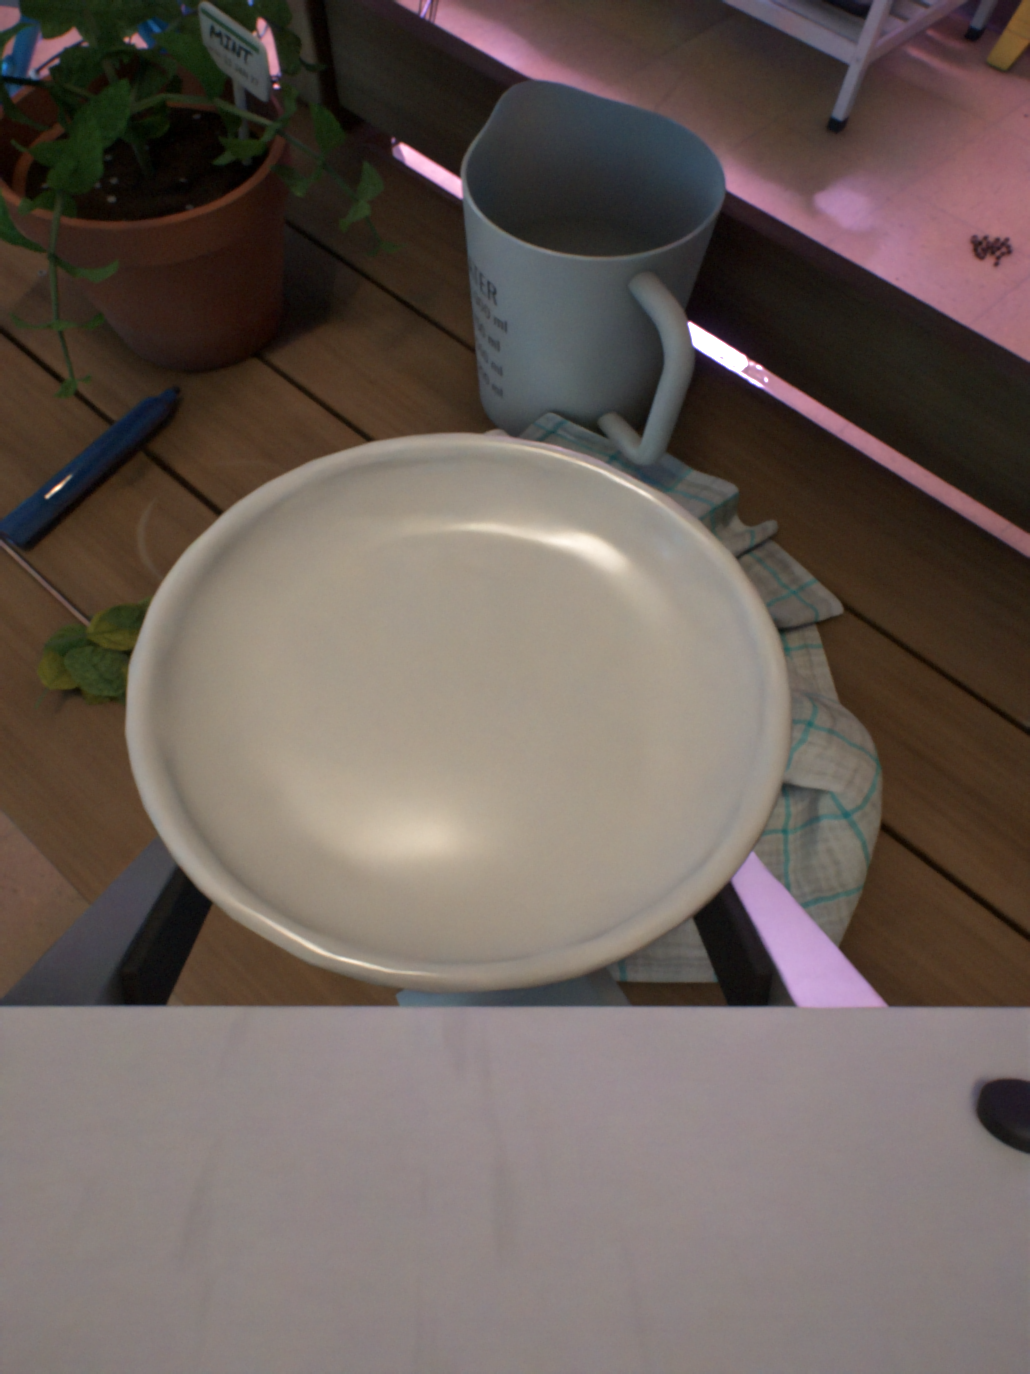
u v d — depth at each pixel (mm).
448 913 117
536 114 459
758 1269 56
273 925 108
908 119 1981
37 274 596
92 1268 55
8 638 484
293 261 605
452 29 2083
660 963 418
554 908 118
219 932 423
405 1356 50
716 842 117
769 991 114
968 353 471
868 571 513
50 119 498
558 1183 61
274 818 120
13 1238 56
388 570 135
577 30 2091
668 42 2079
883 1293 55
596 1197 60
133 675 118
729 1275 55
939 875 441
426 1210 59
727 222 513
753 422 556
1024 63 2073
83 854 437
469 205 417
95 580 500
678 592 134
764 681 124
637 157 467
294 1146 63
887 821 452
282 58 519
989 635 497
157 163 491
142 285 482
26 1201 59
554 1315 53
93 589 498
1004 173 1913
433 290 597
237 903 108
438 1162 62
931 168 1915
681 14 2125
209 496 525
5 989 1195
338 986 414
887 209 1859
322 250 611
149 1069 70
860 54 1810
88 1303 53
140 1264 55
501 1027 75
